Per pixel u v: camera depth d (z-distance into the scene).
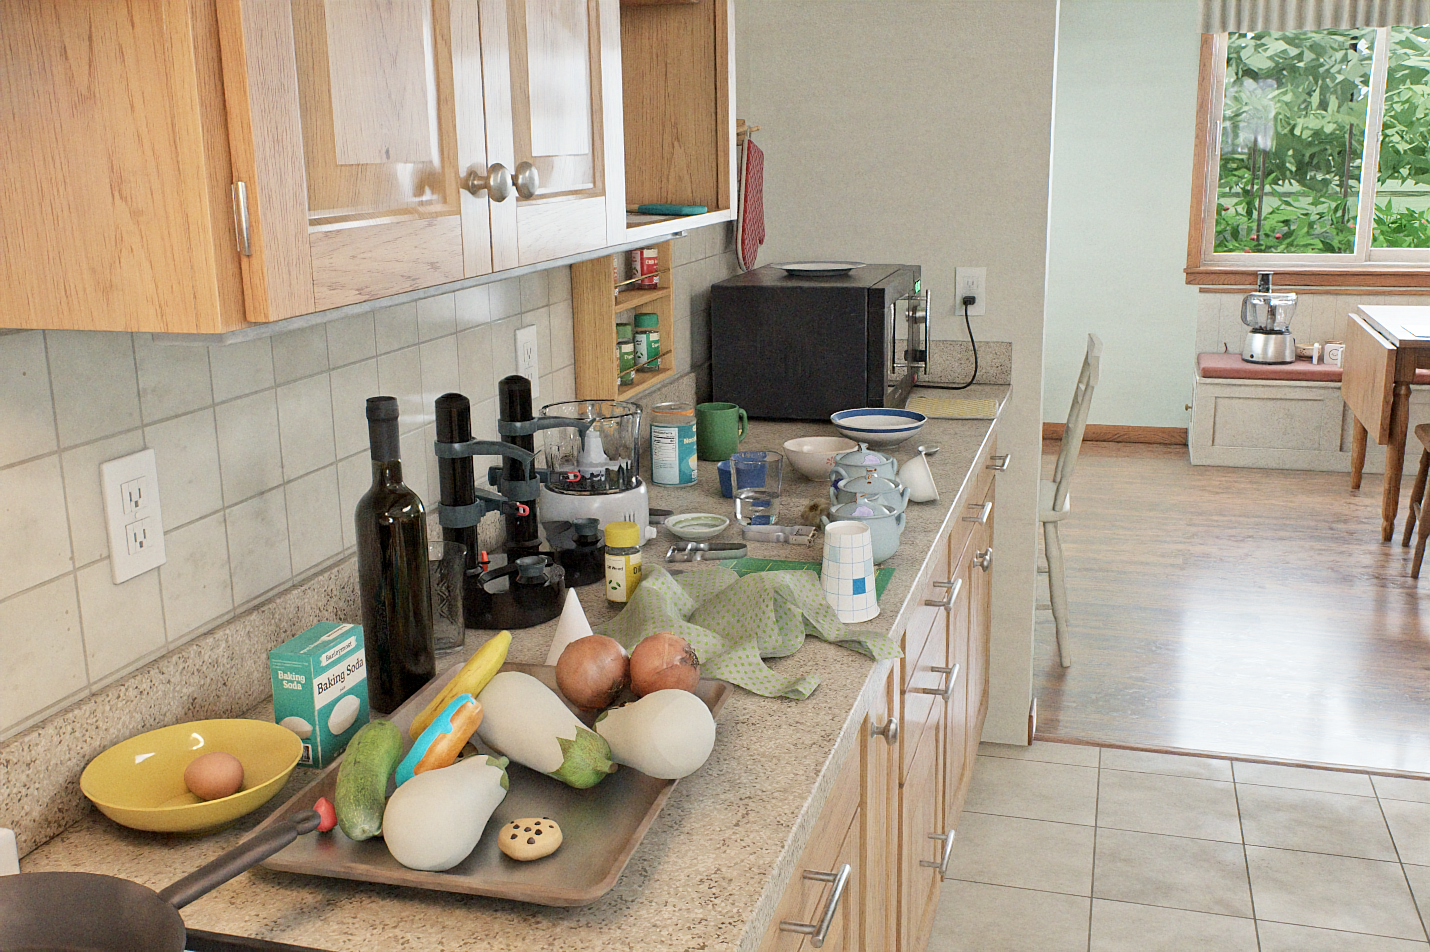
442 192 1.202
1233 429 6.326
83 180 0.943
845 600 1.709
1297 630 4.284
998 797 3.241
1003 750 3.486
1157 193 6.601
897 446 2.672
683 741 1.167
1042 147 3.176
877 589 1.827
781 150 3.344
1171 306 6.698
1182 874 2.896
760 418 2.957
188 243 0.932
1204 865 2.930
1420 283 6.364
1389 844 3.006
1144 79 6.504
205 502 1.411
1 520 1.155
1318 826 3.087
